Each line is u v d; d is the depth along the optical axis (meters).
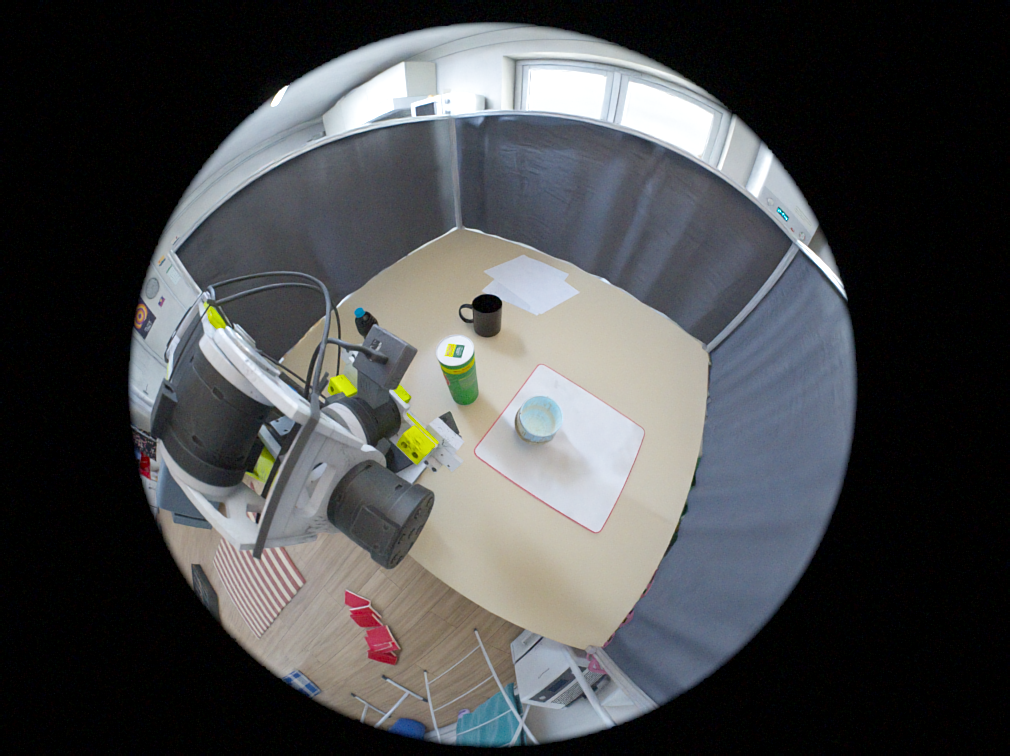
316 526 0.088
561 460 0.453
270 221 0.302
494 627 0.748
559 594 0.316
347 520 0.094
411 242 0.812
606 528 0.381
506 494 0.424
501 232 0.875
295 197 0.321
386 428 0.191
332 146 0.282
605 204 0.524
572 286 0.731
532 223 0.762
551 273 0.762
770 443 0.209
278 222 0.326
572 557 0.356
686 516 0.362
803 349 0.151
